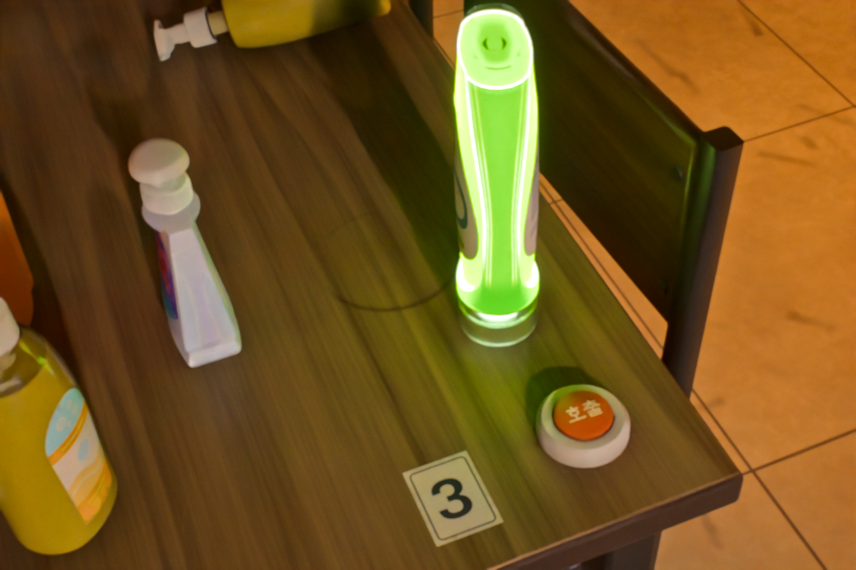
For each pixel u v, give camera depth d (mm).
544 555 742
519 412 814
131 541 758
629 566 872
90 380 852
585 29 899
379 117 1046
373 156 1010
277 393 836
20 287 863
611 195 944
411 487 776
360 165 1002
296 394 834
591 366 839
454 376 839
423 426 810
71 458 706
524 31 719
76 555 752
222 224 960
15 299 856
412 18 1150
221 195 984
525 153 717
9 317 646
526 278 815
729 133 791
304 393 835
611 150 917
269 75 1097
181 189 775
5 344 646
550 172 1040
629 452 787
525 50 706
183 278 804
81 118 1065
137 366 859
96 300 907
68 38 1154
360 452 797
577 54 914
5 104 1085
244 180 996
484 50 708
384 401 826
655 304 939
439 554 741
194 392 840
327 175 995
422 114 1046
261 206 972
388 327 874
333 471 788
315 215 962
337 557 743
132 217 970
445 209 960
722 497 779
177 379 849
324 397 831
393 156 1009
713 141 785
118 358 865
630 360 842
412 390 832
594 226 994
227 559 745
